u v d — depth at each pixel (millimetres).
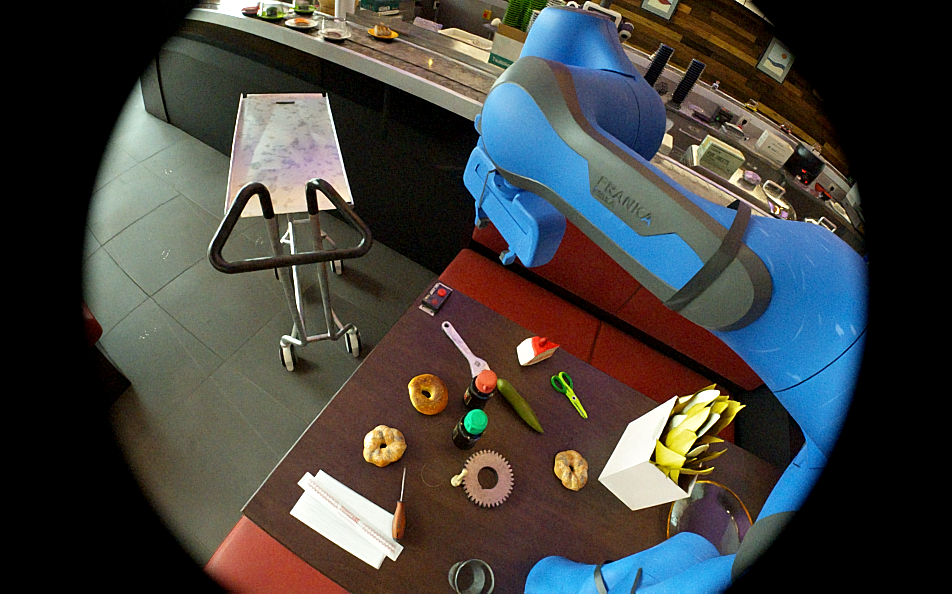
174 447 1194
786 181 2599
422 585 607
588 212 233
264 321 1643
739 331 196
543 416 898
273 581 725
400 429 793
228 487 1173
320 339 1379
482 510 722
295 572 755
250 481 1210
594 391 982
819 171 2542
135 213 1831
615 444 891
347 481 696
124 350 1352
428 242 1954
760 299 174
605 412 947
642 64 3102
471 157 505
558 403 932
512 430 855
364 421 784
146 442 1163
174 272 1671
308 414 1429
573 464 815
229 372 1445
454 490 736
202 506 1101
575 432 889
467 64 1592
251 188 750
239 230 1953
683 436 645
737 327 192
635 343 1516
